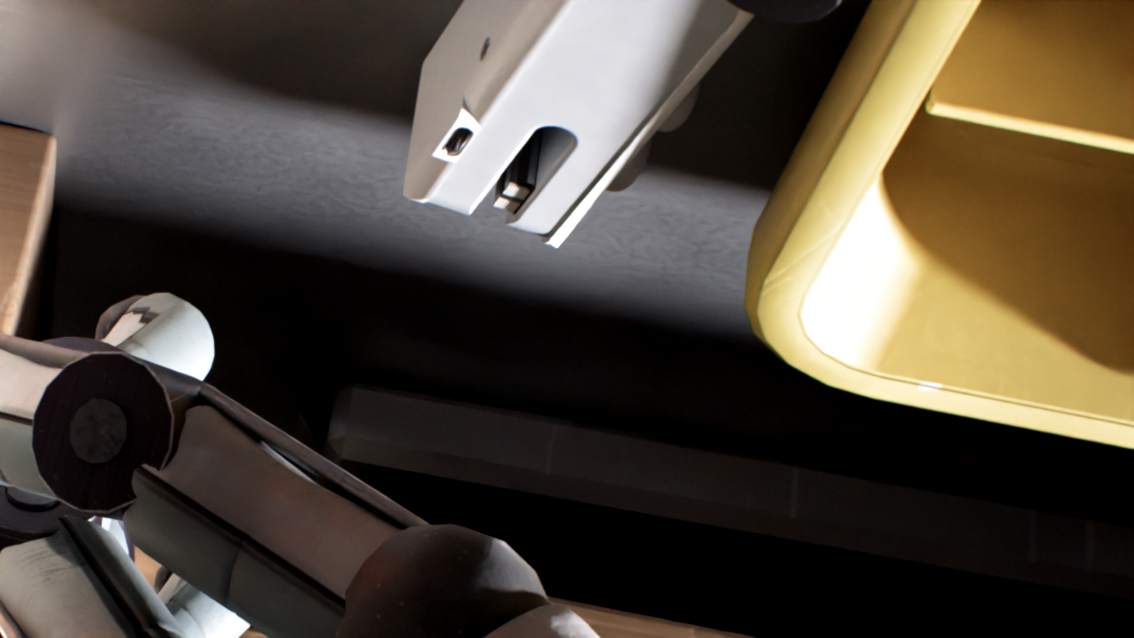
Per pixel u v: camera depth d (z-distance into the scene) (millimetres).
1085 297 447
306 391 573
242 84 471
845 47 433
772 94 448
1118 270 448
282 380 570
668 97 399
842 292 439
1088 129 381
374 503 238
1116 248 448
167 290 543
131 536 245
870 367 443
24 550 261
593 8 381
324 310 540
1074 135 381
